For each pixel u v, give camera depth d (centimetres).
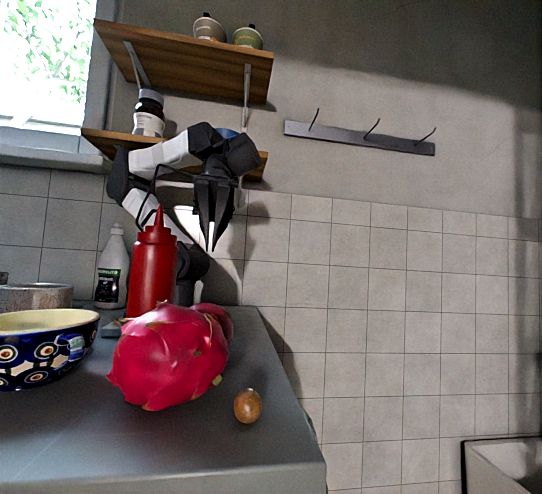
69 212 72.2
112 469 15.3
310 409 80.1
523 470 87.4
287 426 20.4
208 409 22.1
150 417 20.5
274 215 81.7
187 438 18.3
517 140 99.8
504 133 99.0
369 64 91.1
